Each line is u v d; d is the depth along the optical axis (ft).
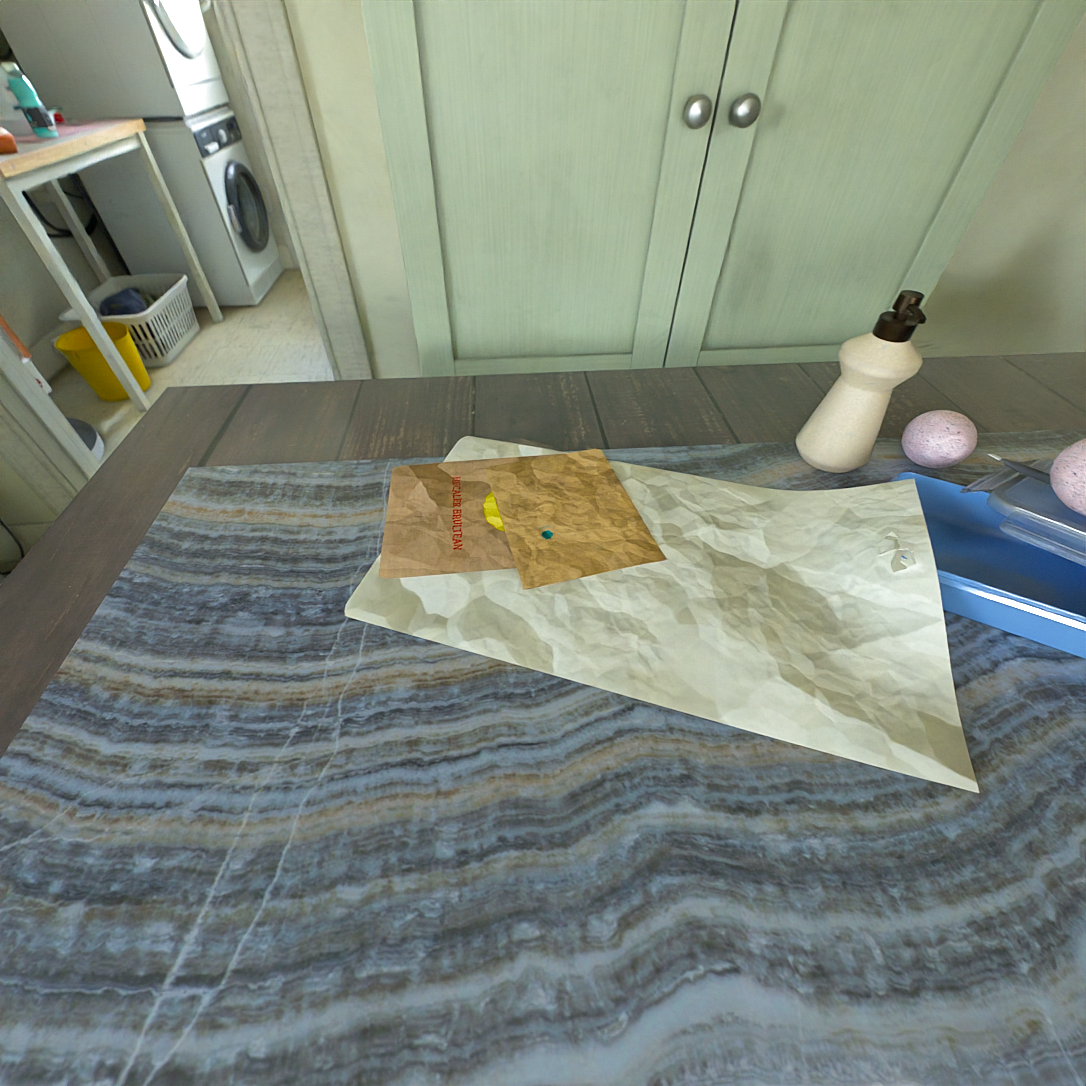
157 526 1.624
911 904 0.917
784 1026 0.809
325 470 1.815
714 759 1.099
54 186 7.816
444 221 2.380
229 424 2.041
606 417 2.047
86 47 7.212
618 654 1.277
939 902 0.919
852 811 1.025
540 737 1.136
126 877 0.959
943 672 1.194
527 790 1.059
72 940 0.894
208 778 1.083
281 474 1.802
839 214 2.466
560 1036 0.804
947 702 1.159
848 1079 0.768
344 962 0.869
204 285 8.948
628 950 0.876
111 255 9.472
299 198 3.183
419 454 1.888
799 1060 0.782
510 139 2.176
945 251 2.596
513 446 1.898
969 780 1.054
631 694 1.201
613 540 1.542
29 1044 0.804
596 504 1.657
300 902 0.929
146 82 7.510
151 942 0.891
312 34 2.700
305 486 1.754
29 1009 0.832
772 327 2.856
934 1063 0.779
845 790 1.052
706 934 0.891
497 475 1.760
